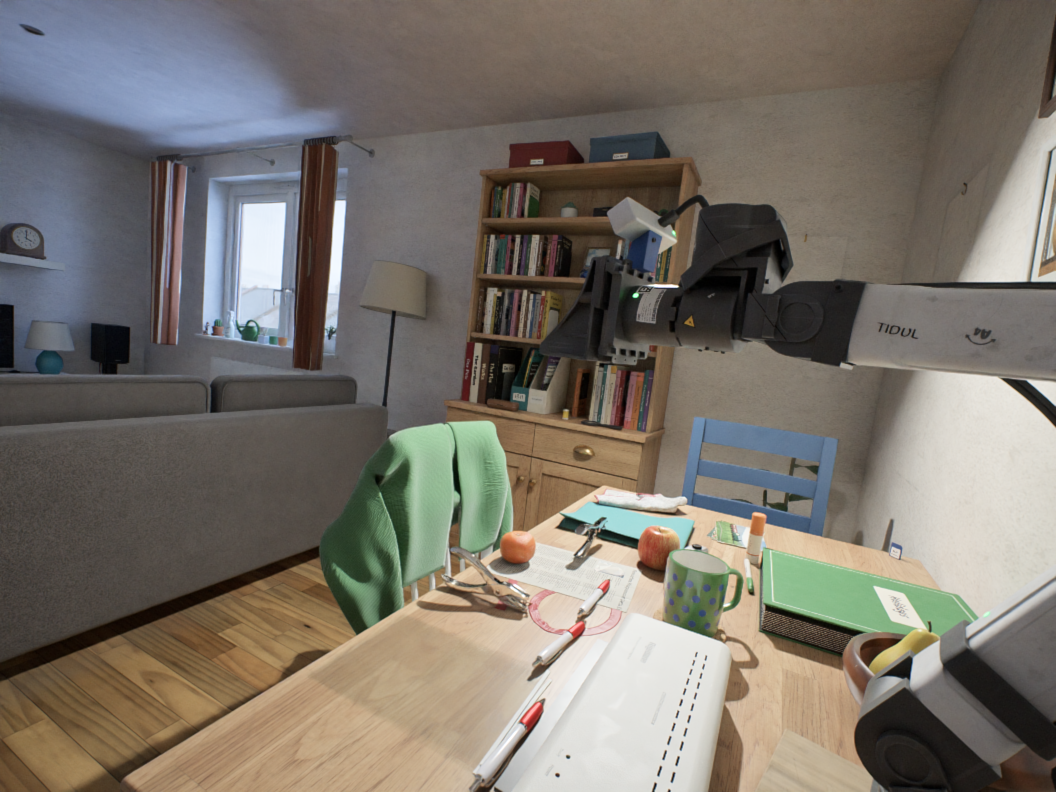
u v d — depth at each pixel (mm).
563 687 565
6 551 1297
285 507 2034
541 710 514
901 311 344
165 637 1705
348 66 2338
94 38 2351
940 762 330
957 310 329
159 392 1726
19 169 3619
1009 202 1031
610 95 2327
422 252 3052
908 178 1970
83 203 3965
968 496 983
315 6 1922
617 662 512
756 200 2216
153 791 390
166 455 1605
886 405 1873
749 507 1568
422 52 2151
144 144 3846
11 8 2178
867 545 1788
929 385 1370
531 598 756
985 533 883
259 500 1928
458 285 2946
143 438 1541
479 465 1357
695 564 749
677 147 2355
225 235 4137
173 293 3821
